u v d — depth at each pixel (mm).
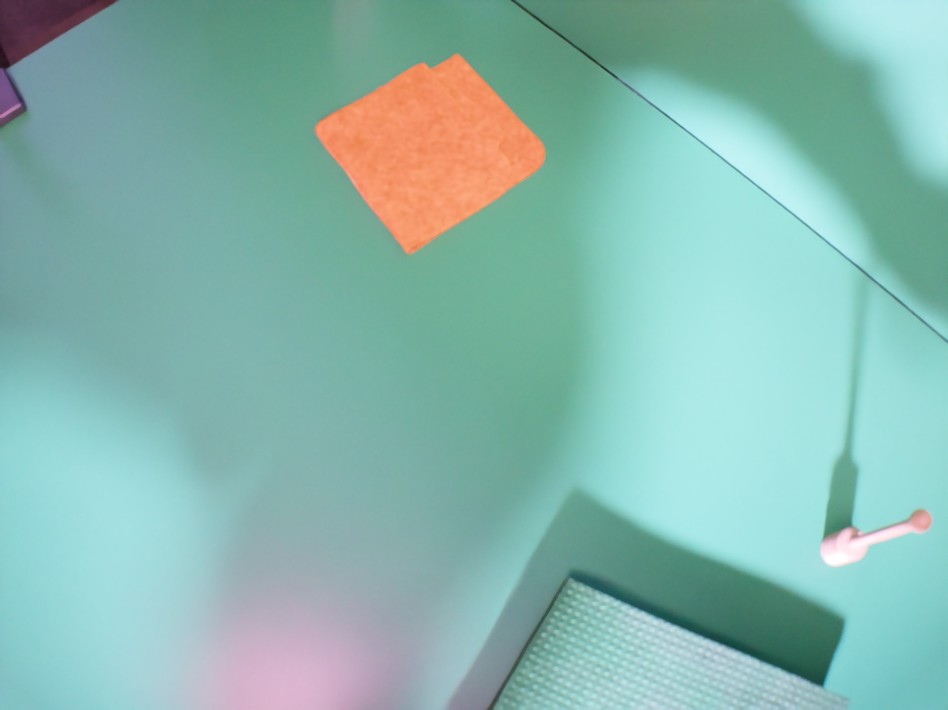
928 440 428
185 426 448
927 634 351
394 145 570
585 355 478
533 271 516
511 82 620
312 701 349
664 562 396
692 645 344
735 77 513
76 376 466
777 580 384
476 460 438
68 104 612
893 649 349
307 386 467
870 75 418
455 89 606
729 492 419
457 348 483
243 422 451
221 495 422
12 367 467
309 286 511
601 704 326
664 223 537
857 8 400
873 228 479
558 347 482
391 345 485
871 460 424
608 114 599
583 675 336
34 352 475
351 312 499
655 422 449
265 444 443
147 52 647
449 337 488
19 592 374
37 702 333
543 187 558
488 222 540
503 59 635
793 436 438
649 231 534
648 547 402
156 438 443
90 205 550
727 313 493
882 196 458
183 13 677
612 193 554
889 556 385
